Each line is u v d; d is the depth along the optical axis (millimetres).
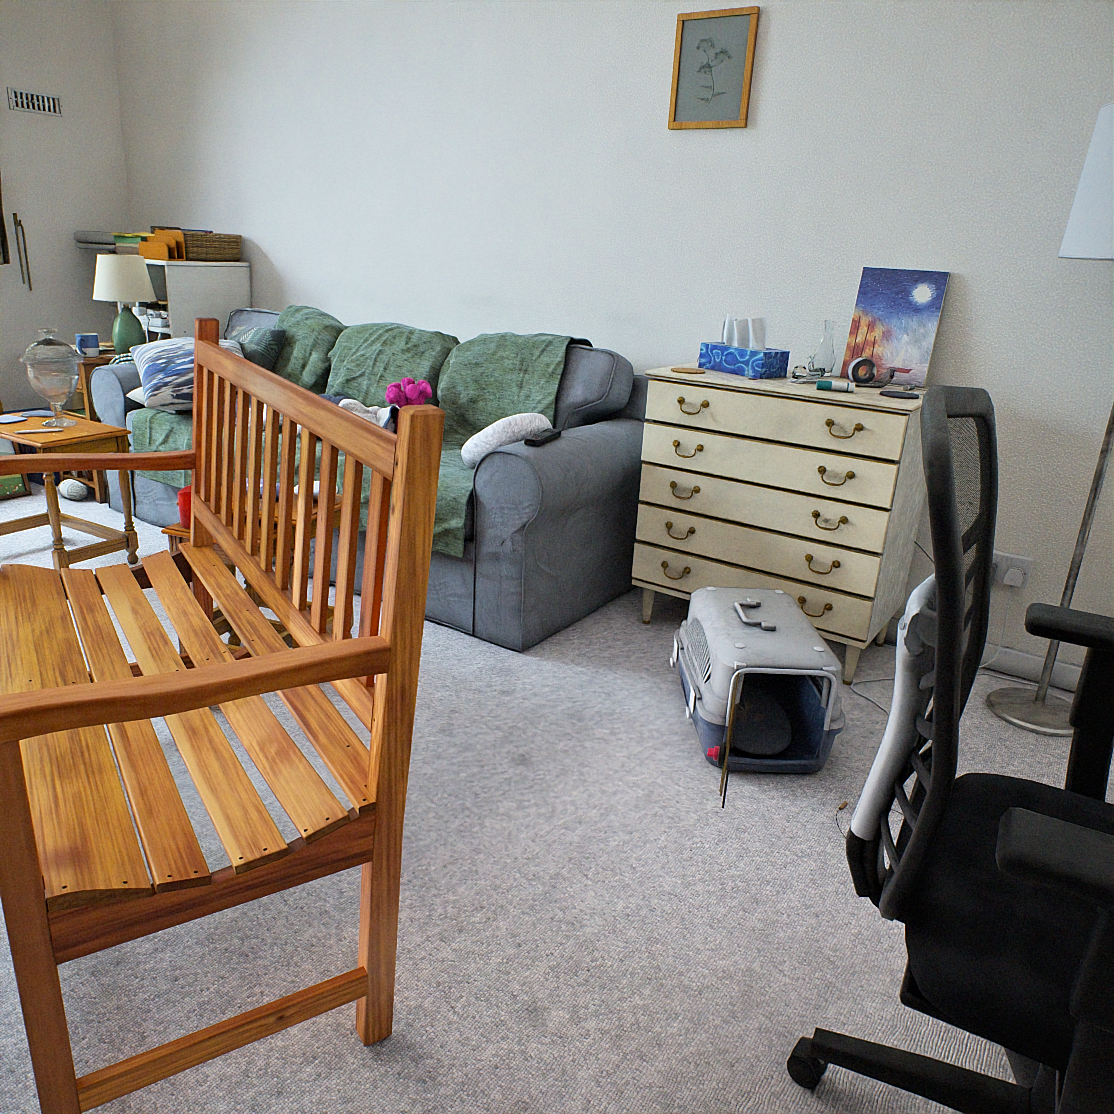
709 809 1908
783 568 2481
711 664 2052
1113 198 1903
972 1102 1141
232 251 3990
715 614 2176
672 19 2728
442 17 3184
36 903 966
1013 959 903
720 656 1990
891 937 1574
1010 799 1176
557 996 1410
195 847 1115
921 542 2697
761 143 2671
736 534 2536
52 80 4050
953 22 2323
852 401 2250
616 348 3120
